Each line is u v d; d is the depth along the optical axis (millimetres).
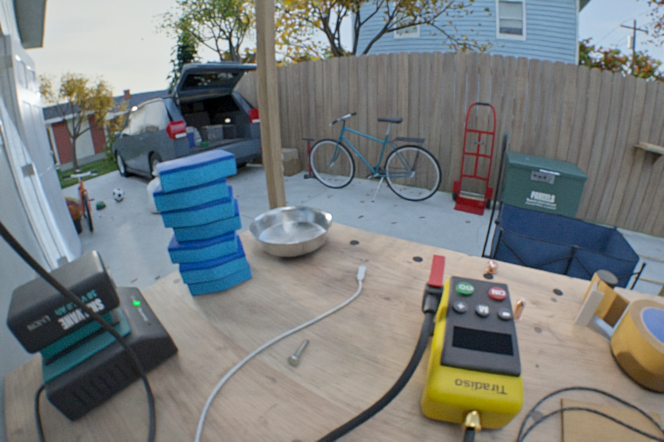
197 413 182
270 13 1289
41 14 1703
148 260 1945
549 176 2086
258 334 283
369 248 460
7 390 126
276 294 351
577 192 1973
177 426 166
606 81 1808
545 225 1445
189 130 3873
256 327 293
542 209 2226
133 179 4710
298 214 534
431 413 173
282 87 4013
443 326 229
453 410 162
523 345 242
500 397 151
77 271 181
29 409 123
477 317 225
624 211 2108
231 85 3948
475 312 230
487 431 163
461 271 386
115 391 174
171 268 1860
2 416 102
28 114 1105
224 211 323
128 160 4397
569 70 2004
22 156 1033
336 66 3425
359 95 3433
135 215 2873
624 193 2061
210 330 282
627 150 1906
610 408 139
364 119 3534
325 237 452
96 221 2709
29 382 148
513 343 189
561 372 197
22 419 110
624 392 149
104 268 199
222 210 322
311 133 4062
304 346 263
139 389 191
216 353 252
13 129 937
